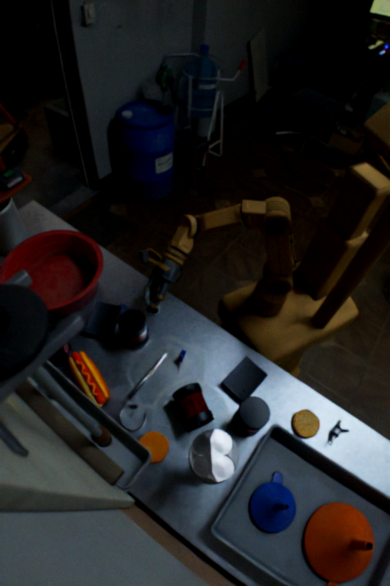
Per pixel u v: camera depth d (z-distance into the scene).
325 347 1.871
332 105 2.727
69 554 0.144
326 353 1.849
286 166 2.902
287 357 1.022
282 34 3.373
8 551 0.100
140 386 0.771
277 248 0.815
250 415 0.676
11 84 3.563
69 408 0.320
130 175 2.314
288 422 0.761
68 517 0.201
